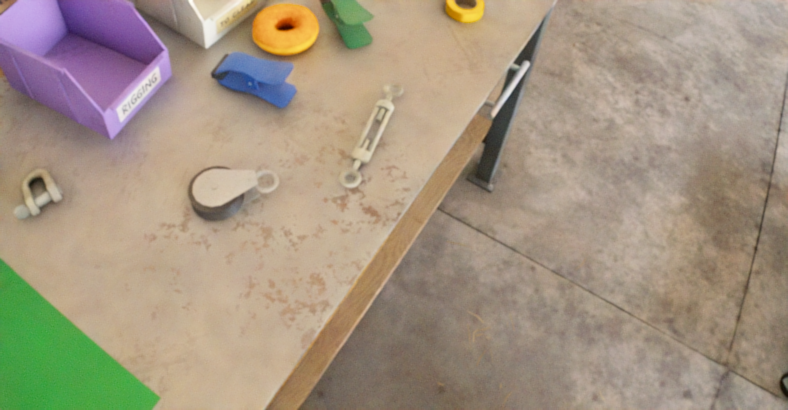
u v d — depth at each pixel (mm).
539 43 1385
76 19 846
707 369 1598
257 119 827
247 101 843
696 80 2232
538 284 1690
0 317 633
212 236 726
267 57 892
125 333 648
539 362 1568
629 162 1964
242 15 920
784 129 2157
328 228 748
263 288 697
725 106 2176
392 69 903
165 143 791
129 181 754
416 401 1483
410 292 1638
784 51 2437
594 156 1960
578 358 1584
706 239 1834
